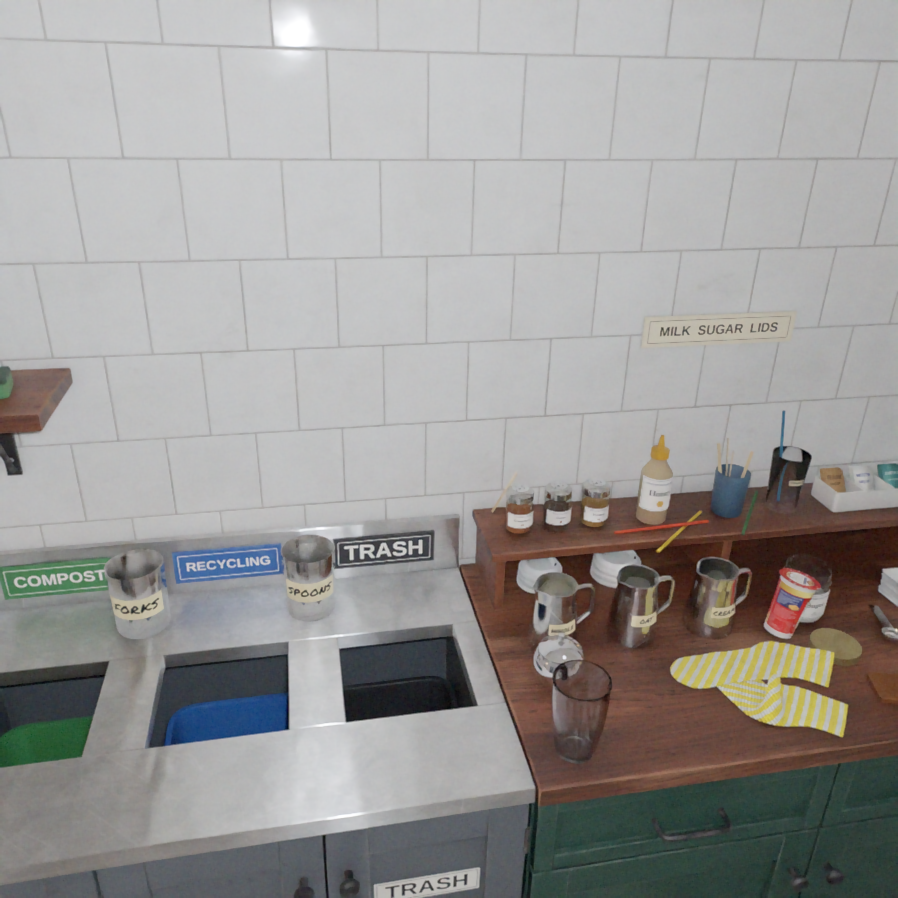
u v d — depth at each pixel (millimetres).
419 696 1631
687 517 1572
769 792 1264
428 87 1242
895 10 1329
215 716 1554
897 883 1441
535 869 1221
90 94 1162
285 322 1357
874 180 1450
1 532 1422
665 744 1211
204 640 1405
